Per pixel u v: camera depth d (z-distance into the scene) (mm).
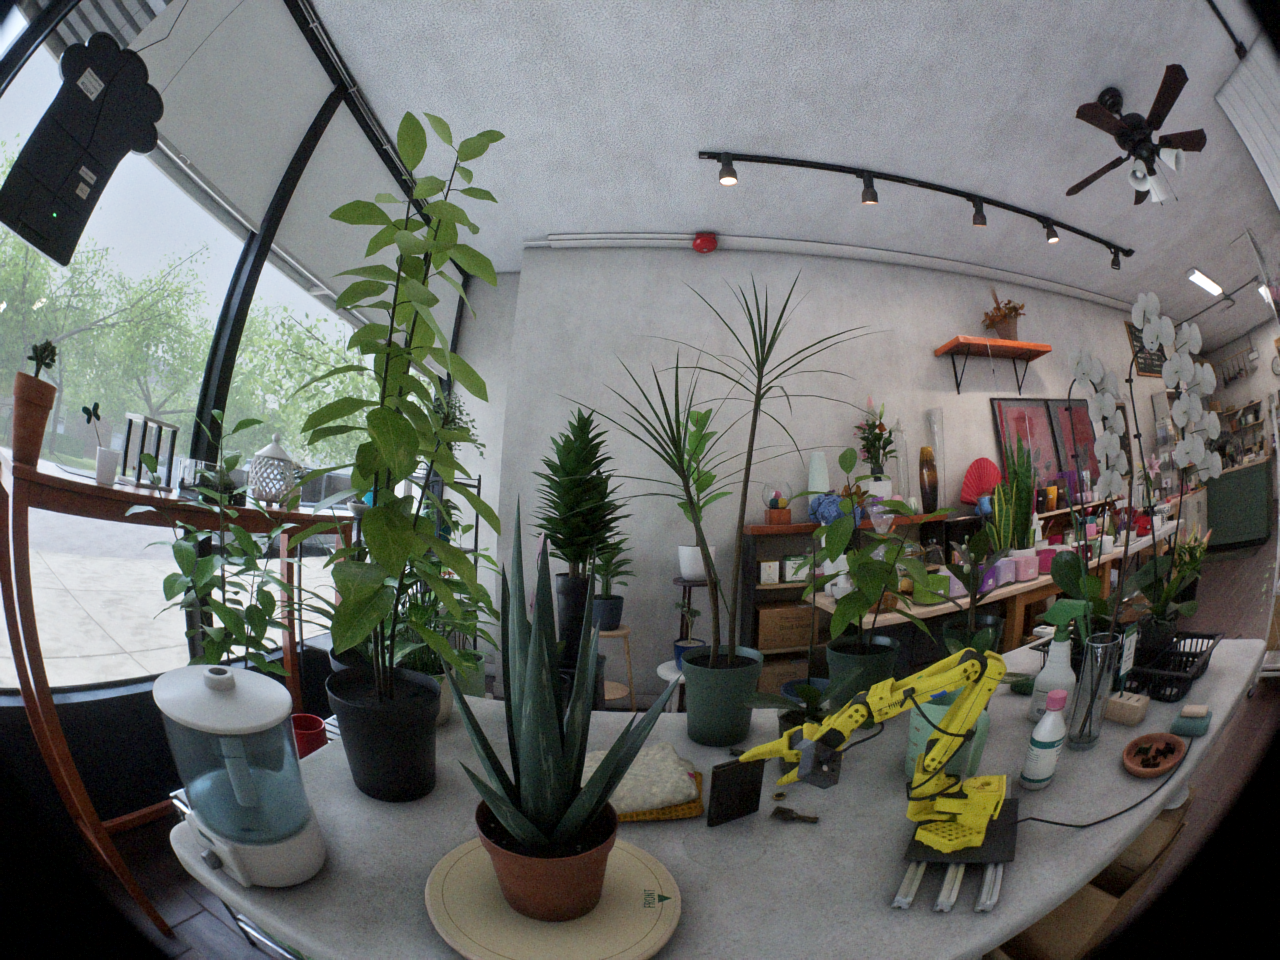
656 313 2803
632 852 322
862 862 261
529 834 235
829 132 1828
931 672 356
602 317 2805
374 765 376
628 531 2453
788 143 1945
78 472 396
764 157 2053
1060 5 687
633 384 2682
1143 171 839
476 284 3273
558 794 260
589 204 2521
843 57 1385
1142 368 2590
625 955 158
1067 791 204
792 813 389
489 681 2402
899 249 2721
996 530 1676
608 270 2896
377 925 143
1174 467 1984
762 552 2378
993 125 1485
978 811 228
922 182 2024
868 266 2879
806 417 2600
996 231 2291
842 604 714
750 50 1437
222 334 1085
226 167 947
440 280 2843
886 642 729
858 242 2714
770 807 422
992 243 2428
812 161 2047
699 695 665
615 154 2109
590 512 1618
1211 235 1217
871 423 2342
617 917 212
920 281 2846
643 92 1706
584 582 1499
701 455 2558
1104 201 1625
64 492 294
